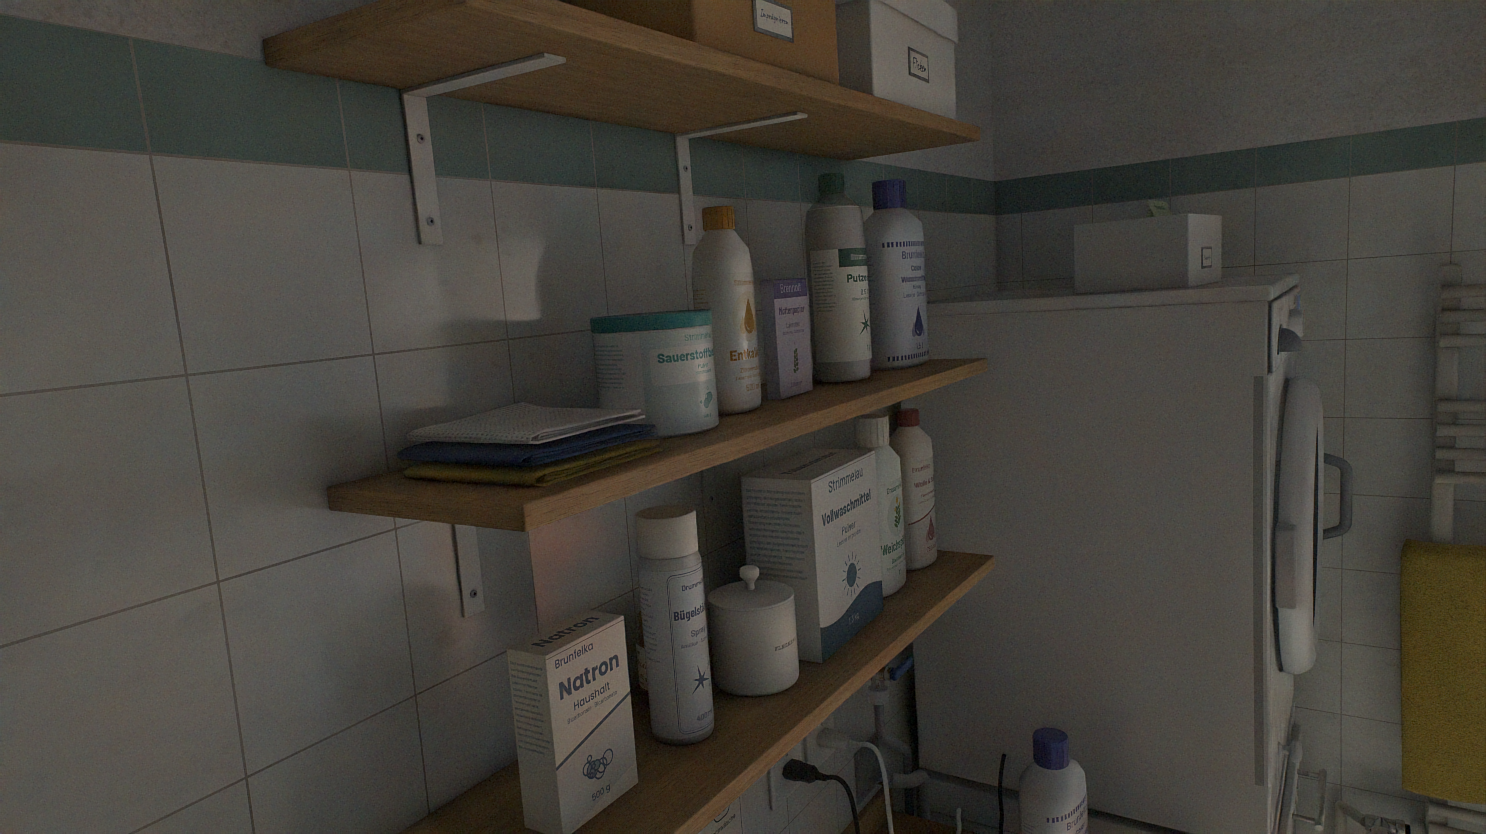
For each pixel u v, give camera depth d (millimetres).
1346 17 1748
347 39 661
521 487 698
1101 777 1543
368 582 794
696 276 1000
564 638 805
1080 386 1463
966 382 1560
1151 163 1951
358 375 783
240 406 702
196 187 674
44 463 601
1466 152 1687
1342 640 1903
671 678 928
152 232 651
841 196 1504
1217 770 1445
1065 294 1549
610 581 1051
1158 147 1942
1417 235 1739
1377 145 1750
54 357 605
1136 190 1974
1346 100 1766
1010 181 2108
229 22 695
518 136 926
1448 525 1716
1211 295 1348
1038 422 1506
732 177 1242
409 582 828
